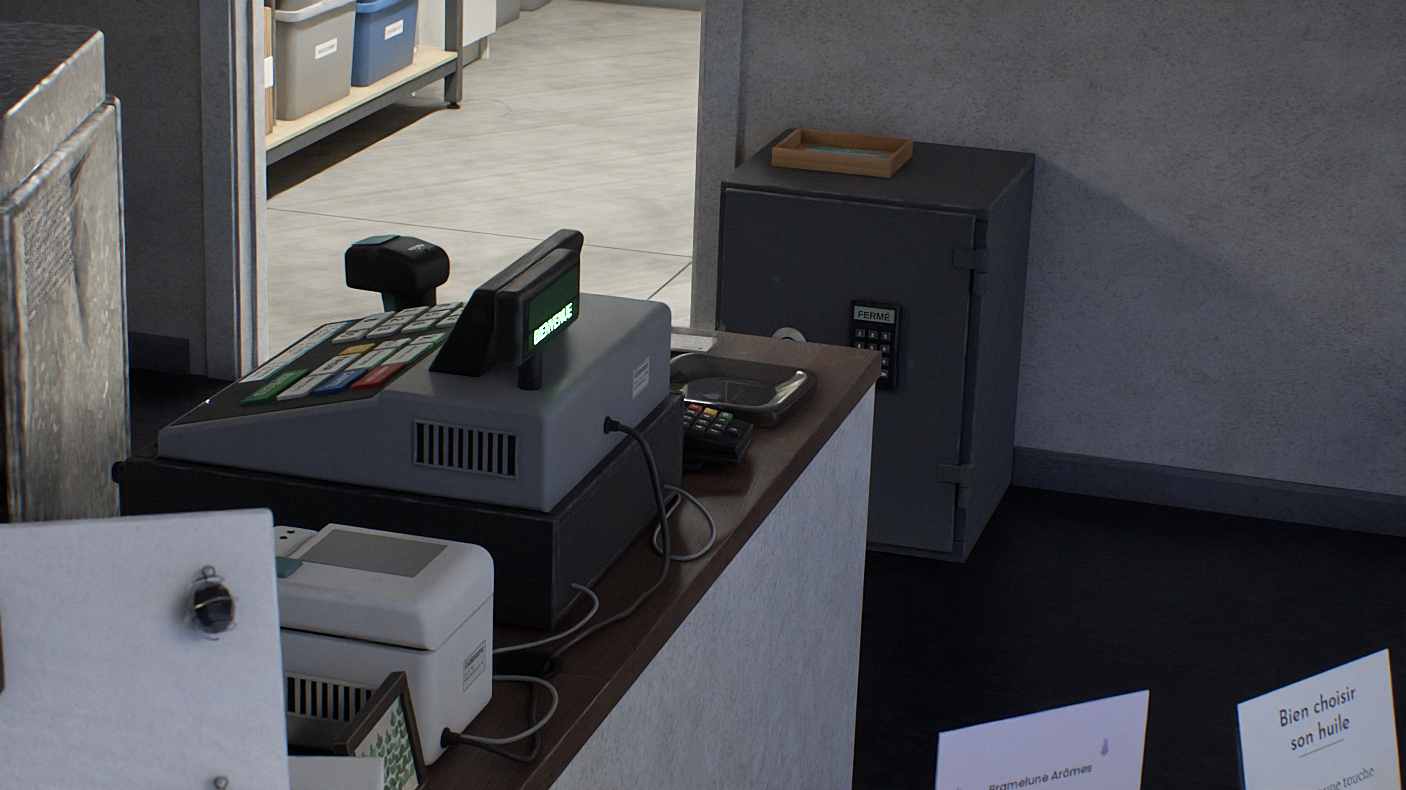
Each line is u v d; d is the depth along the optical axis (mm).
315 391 2457
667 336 2664
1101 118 4684
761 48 4821
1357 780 1764
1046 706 4025
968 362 4437
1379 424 4700
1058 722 1644
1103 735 1665
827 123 4826
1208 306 4726
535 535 2369
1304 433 4743
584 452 2455
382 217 6503
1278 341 4709
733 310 4515
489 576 2207
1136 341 4781
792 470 2856
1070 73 4677
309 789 1427
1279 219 4647
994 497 4759
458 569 2167
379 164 6993
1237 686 4116
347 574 2144
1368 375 4681
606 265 6178
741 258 4484
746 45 4827
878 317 4432
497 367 2455
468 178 6888
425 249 2838
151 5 5137
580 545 2437
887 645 4215
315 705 2143
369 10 7009
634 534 2597
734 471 2809
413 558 2179
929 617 4325
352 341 2657
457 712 2173
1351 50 4532
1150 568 4555
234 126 5161
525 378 2393
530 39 8595
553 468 2376
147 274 5307
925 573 4499
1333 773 1748
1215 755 3888
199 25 5121
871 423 3232
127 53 5181
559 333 2435
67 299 3343
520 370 2394
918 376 4456
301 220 6451
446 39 7563
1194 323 4742
